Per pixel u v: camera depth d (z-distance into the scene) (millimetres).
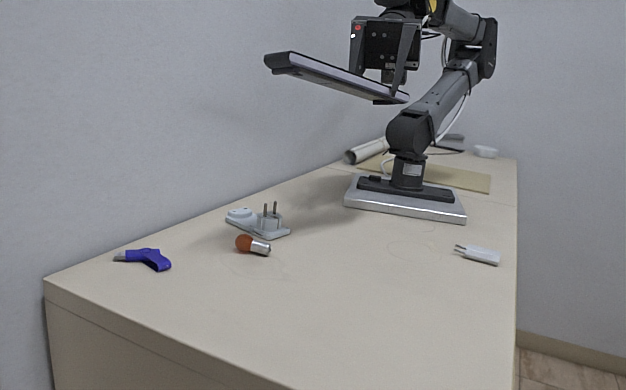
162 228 615
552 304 1657
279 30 786
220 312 422
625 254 1514
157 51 534
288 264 542
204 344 371
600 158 1486
